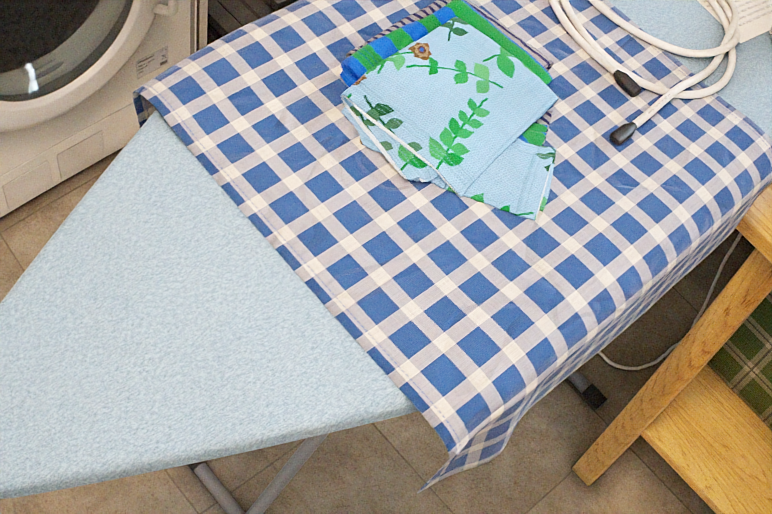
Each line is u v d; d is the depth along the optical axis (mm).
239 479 1520
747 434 1427
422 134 794
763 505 1361
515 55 857
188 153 769
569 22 919
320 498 1525
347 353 695
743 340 1390
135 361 663
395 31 846
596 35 927
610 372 1742
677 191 824
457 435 680
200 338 681
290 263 727
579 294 747
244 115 797
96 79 1562
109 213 725
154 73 1728
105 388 647
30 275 684
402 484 1562
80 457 616
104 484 1472
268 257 728
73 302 679
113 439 628
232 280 712
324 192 768
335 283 724
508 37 869
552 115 856
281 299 710
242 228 738
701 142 866
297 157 783
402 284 733
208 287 705
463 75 827
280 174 771
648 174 833
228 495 1478
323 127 804
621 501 1602
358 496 1538
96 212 724
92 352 660
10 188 1650
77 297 682
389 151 791
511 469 1606
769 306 1313
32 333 659
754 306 1094
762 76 944
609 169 831
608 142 849
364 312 715
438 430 675
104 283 692
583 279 755
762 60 958
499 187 792
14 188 1659
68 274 691
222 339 684
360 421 680
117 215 726
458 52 840
